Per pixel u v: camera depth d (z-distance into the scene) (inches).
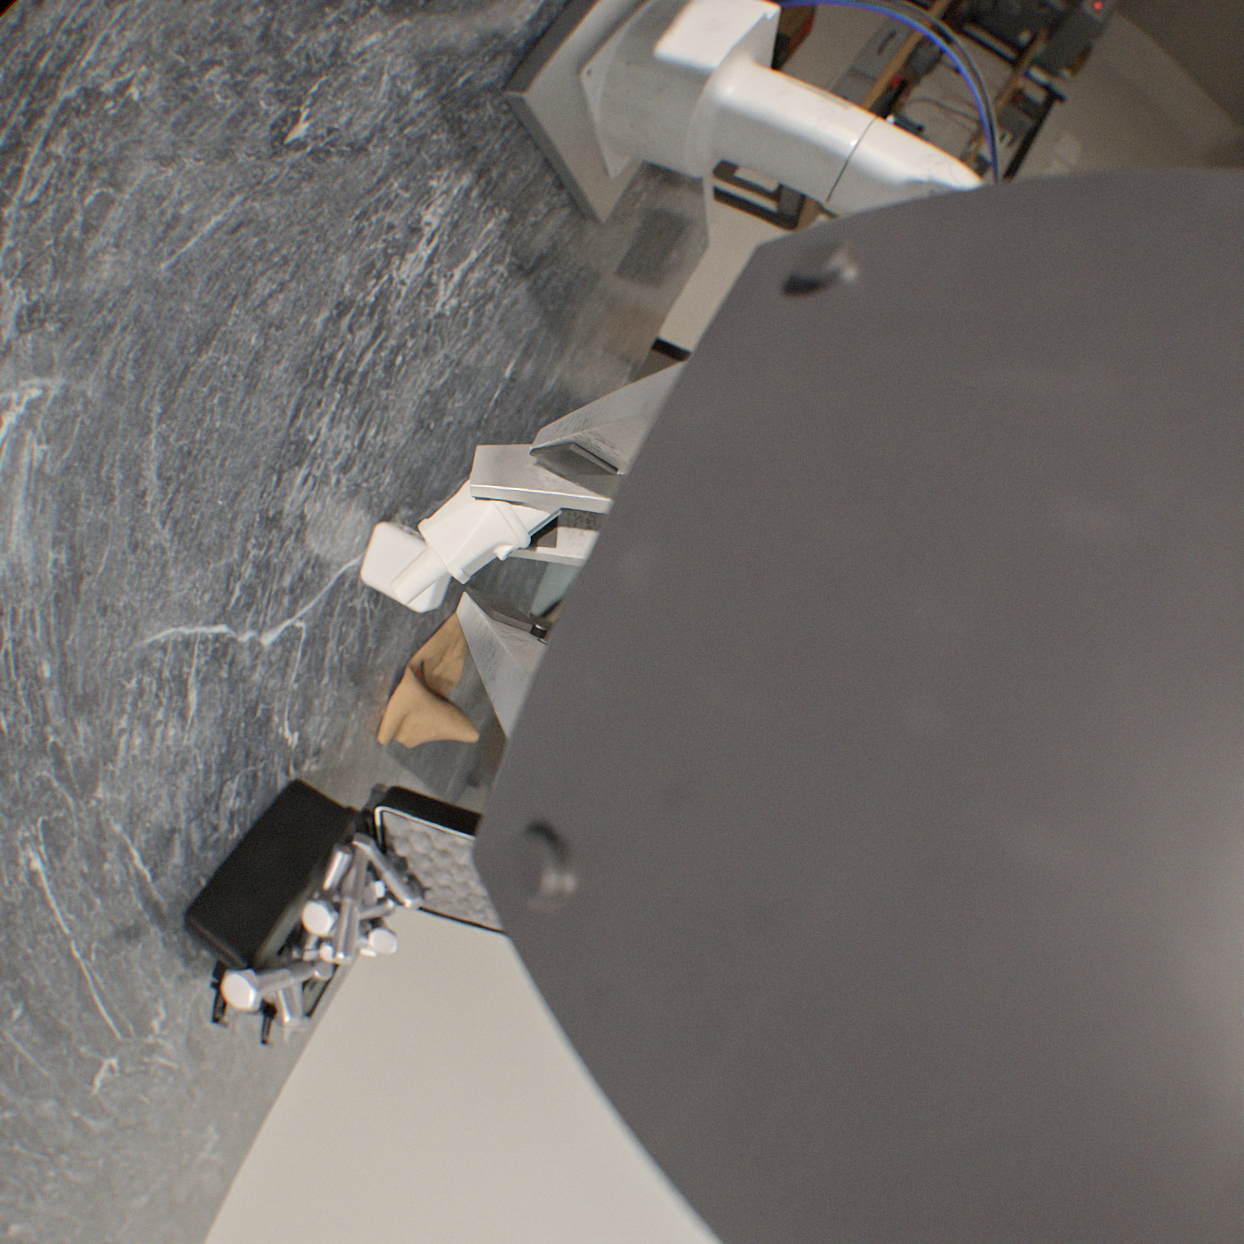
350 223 5.04
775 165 8.19
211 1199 6.36
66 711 3.62
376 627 15.03
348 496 10.18
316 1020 18.95
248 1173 9.40
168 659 5.97
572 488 5.59
